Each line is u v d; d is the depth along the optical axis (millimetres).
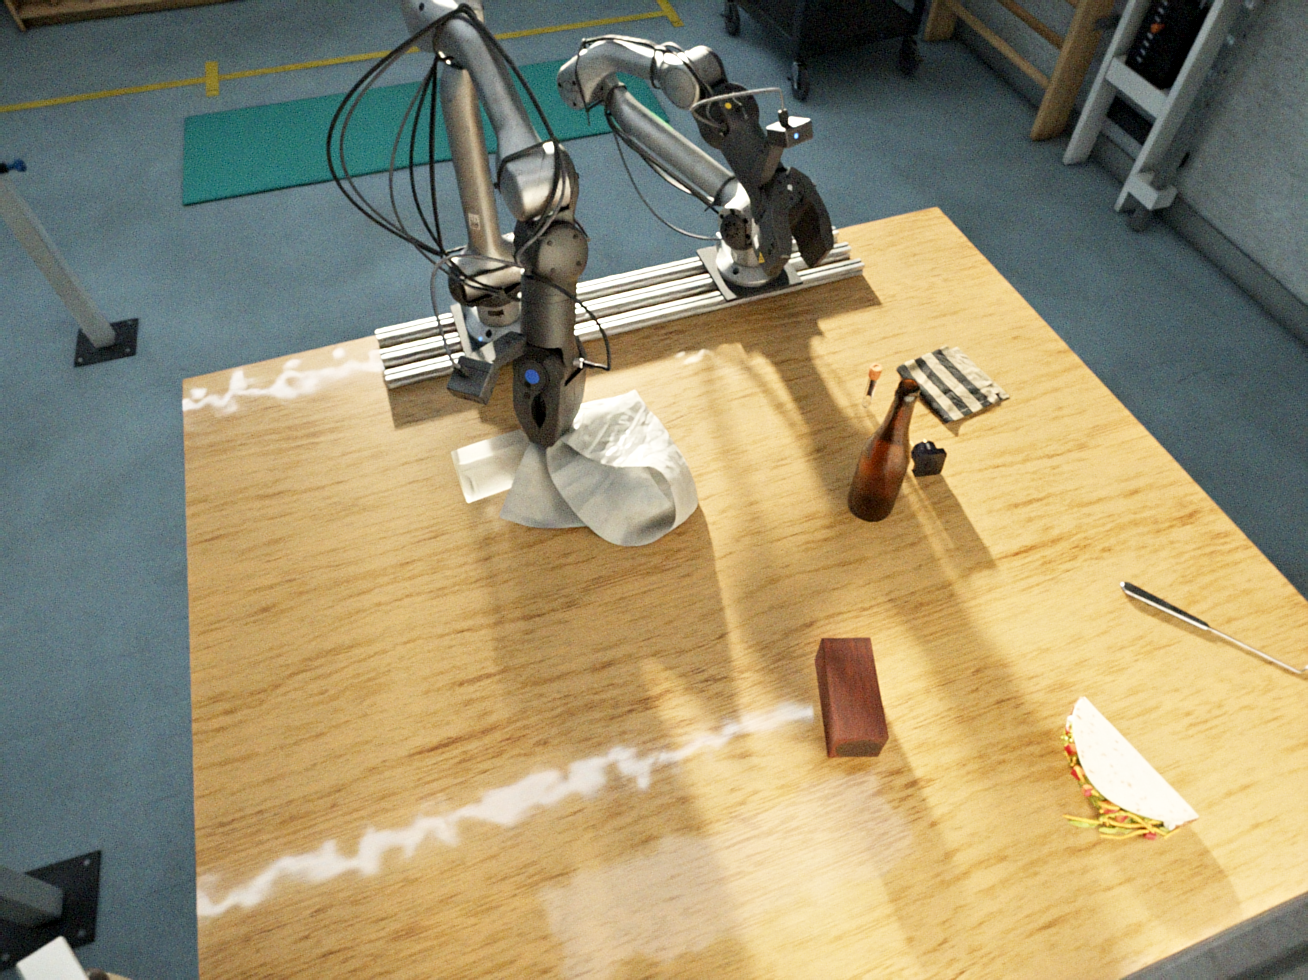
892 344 1310
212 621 1016
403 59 3622
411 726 938
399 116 3325
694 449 1181
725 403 1234
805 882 842
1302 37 2370
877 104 3412
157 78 3518
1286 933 263
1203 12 2531
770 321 1341
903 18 3442
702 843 864
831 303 1368
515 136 879
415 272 2765
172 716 1849
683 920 821
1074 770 889
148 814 1723
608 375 1268
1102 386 1257
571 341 1005
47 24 3804
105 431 2345
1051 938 813
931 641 1003
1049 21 3241
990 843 865
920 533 1097
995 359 1291
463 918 821
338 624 1014
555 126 3285
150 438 2331
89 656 1935
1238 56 2560
